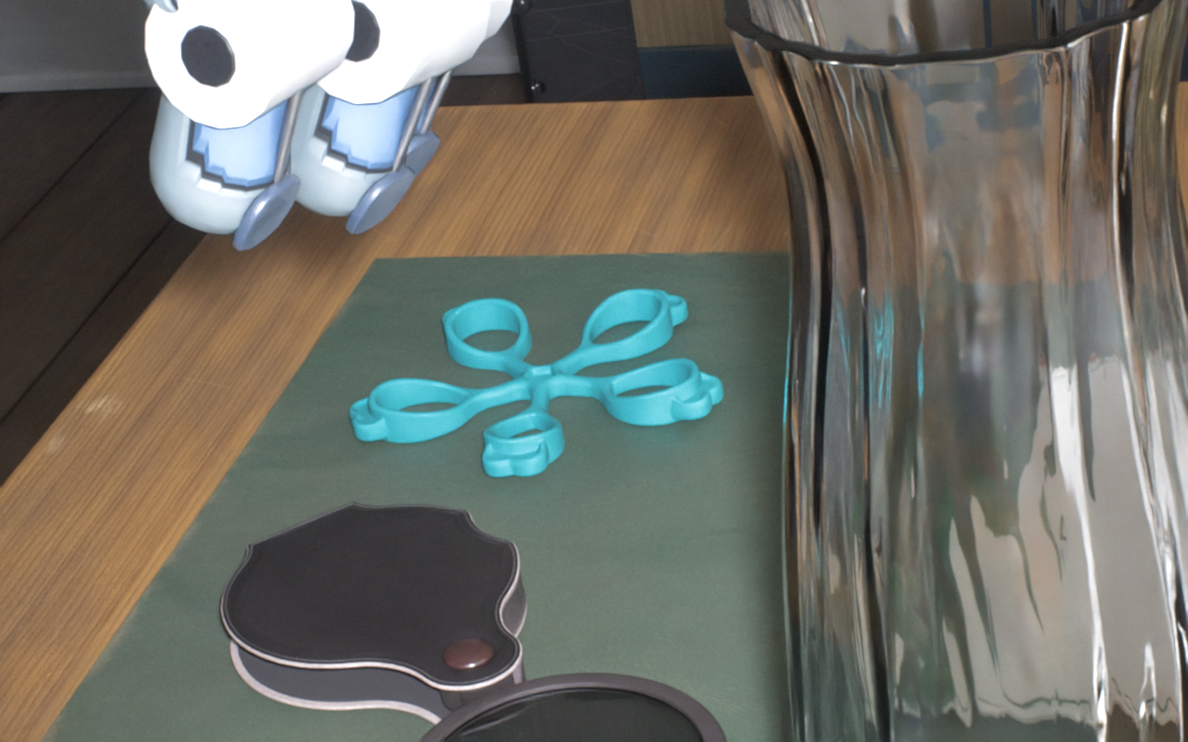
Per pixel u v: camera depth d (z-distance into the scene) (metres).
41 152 2.983
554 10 1.464
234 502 0.724
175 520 0.723
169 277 2.665
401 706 0.628
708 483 0.698
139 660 0.665
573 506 0.698
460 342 0.768
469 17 0.494
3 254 2.766
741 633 0.638
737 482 0.696
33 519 0.734
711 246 0.816
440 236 0.848
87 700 0.653
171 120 0.471
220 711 0.641
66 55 3.119
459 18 0.491
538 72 1.479
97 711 0.649
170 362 0.801
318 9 0.466
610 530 0.685
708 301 0.783
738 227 0.824
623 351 0.758
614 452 0.718
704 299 0.785
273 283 0.837
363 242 0.853
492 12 0.527
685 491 0.696
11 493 0.748
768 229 0.820
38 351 2.567
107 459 0.756
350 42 0.476
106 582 0.701
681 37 2.428
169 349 0.809
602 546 0.679
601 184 0.864
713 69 2.427
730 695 0.618
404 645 0.627
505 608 0.641
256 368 0.790
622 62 1.479
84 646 0.676
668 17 2.422
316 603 0.647
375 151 0.498
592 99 1.487
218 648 0.664
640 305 0.775
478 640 0.623
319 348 0.793
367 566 0.658
